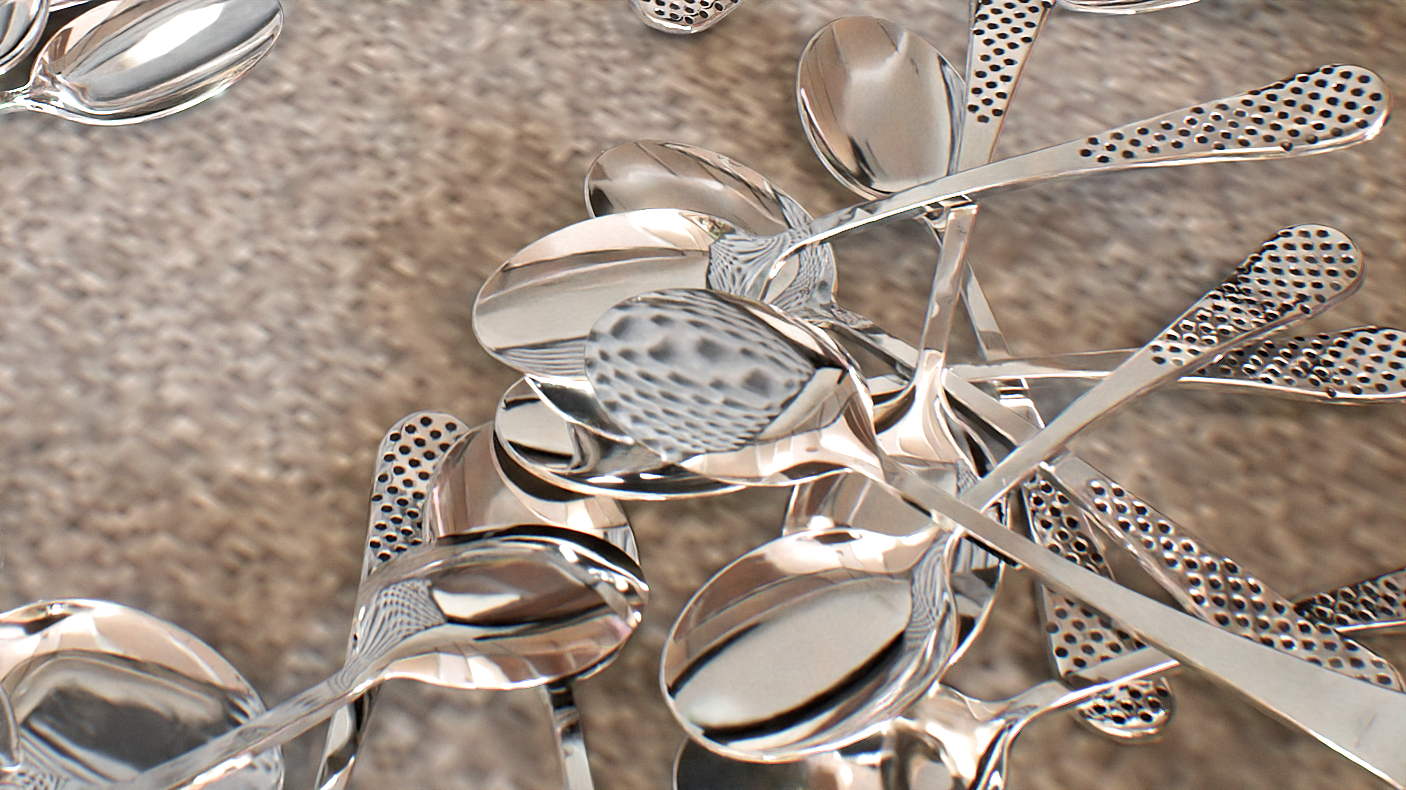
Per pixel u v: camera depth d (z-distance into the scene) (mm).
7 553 327
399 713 311
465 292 367
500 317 355
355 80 402
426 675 295
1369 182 396
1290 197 392
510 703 313
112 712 298
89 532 330
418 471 337
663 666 304
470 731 310
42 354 354
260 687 313
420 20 415
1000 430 334
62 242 371
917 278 374
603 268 361
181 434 344
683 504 339
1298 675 294
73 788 279
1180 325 348
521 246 375
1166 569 319
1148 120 356
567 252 362
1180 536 323
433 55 408
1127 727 312
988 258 378
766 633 312
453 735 309
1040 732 314
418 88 401
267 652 317
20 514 332
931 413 338
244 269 368
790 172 391
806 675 307
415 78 403
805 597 317
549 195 384
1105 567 330
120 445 342
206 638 318
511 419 341
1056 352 364
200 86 393
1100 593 307
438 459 339
